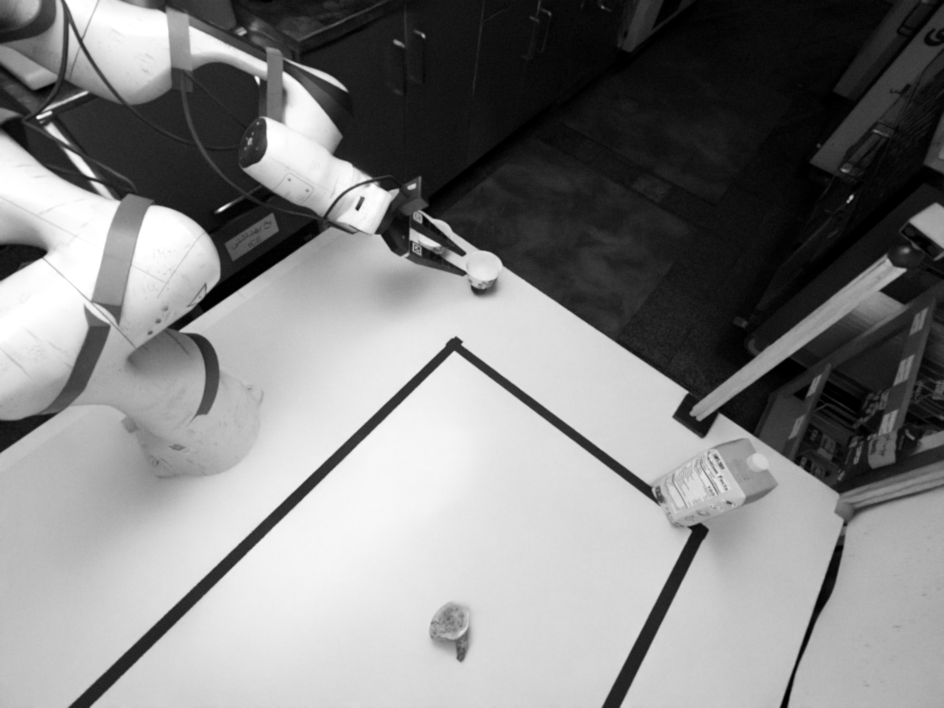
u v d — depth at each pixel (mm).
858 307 1385
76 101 959
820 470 1490
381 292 914
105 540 654
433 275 947
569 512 731
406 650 621
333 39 1146
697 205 2238
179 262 462
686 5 3087
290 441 749
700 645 654
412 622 637
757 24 3274
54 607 610
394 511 709
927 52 1864
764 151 2511
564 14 1960
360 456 746
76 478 692
